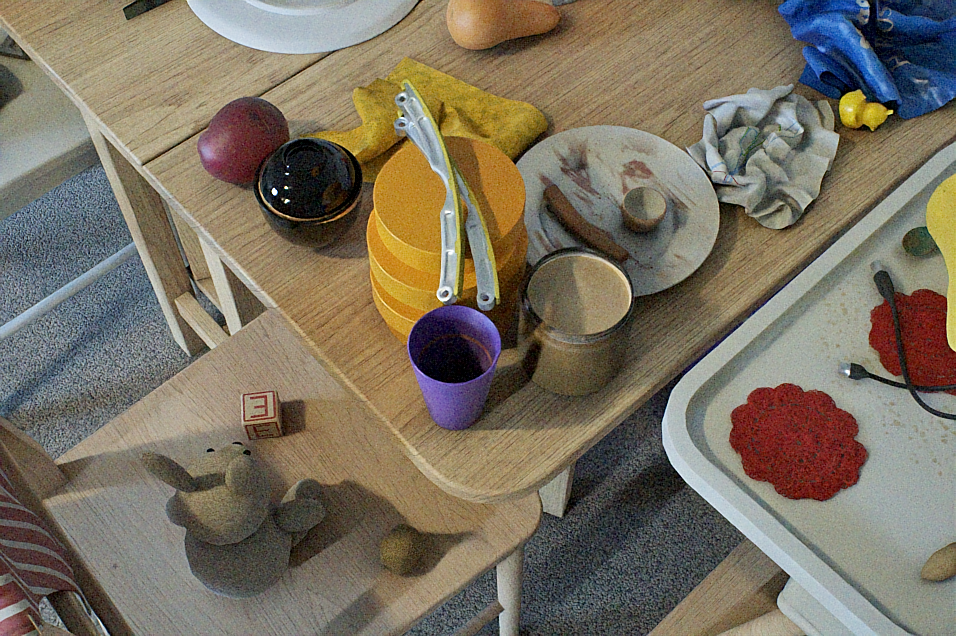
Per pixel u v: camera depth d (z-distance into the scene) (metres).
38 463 1.170
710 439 0.925
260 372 1.303
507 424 0.944
